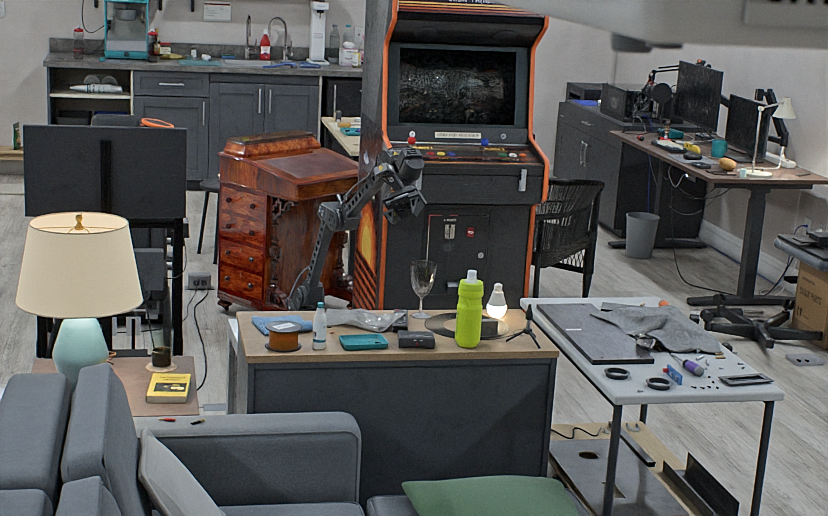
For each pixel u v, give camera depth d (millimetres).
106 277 3288
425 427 3582
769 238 7449
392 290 5250
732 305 6841
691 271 7507
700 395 3346
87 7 8942
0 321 5866
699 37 542
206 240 7562
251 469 3279
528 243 5314
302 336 3590
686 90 7719
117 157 4800
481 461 3649
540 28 5126
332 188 5869
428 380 3546
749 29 544
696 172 6648
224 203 6031
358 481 3376
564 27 9728
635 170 8135
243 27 9210
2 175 9050
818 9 543
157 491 2823
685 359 3547
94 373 3002
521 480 3248
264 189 5831
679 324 3758
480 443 3633
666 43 550
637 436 4169
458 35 5142
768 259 7443
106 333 4940
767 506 4389
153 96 8624
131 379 3646
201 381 5257
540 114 9872
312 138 6268
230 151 5954
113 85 8694
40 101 9043
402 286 5254
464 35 5145
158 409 3436
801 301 6379
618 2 554
